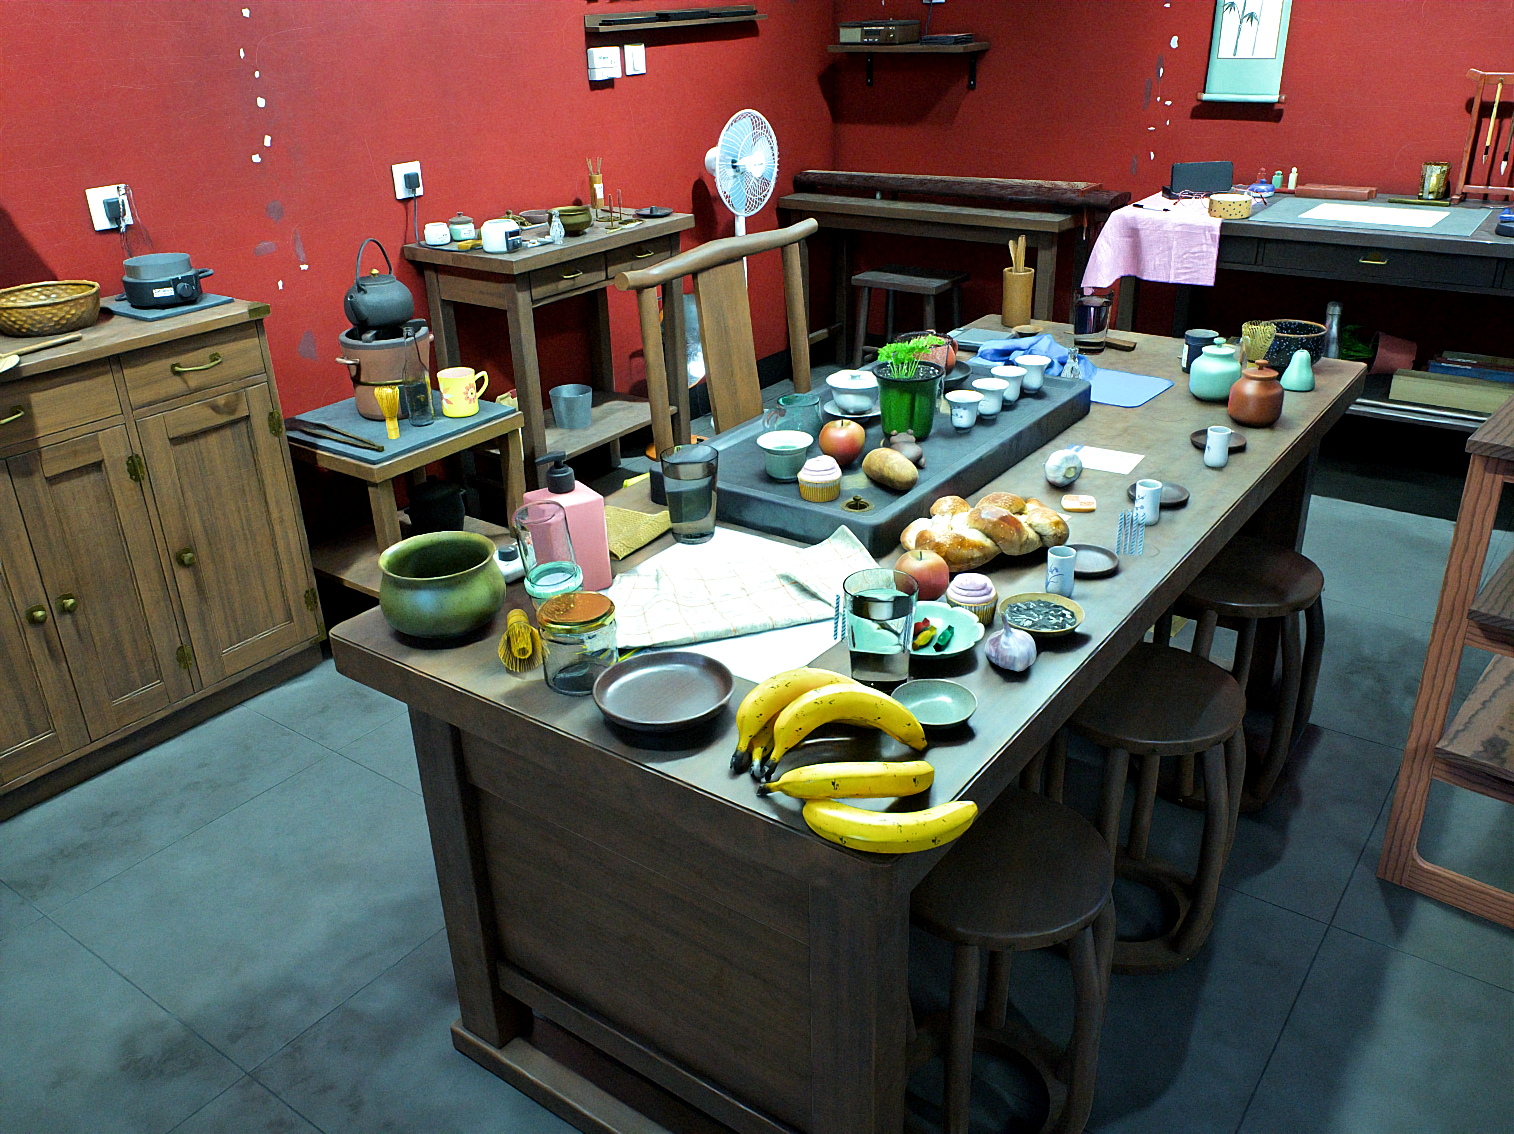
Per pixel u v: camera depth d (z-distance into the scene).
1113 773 1.773
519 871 1.621
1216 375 2.164
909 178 4.389
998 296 4.589
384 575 1.470
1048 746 1.902
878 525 1.636
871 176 4.461
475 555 1.554
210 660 2.648
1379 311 3.842
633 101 3.836
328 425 2.918
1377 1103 1.703
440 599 1.439
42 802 2.448
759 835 1.166
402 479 3.445
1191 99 3.946
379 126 3.129
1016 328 2.616
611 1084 1.719
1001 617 1.358
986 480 1.878
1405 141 3.638
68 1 2.486
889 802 1.167
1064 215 4.004
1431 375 3.433
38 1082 1.813
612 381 3.929
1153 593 1.546
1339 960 1.948
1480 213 3.367
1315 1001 1.873
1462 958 1.943
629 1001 1.575
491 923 1.701
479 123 3.379
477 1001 1.766
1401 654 2.793
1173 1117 1.693
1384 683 2.684
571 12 3.552
